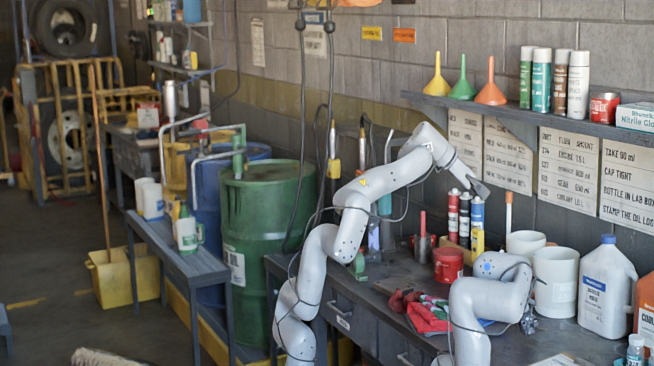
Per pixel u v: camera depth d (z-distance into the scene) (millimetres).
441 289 3021
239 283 4409
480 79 3272
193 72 6263
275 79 5259
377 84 4045
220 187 4425
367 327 2981
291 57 4978
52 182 8848
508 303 1791
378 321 2896
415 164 2389
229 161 4823
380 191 2406
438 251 3117
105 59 8989
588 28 2701
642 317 2396
